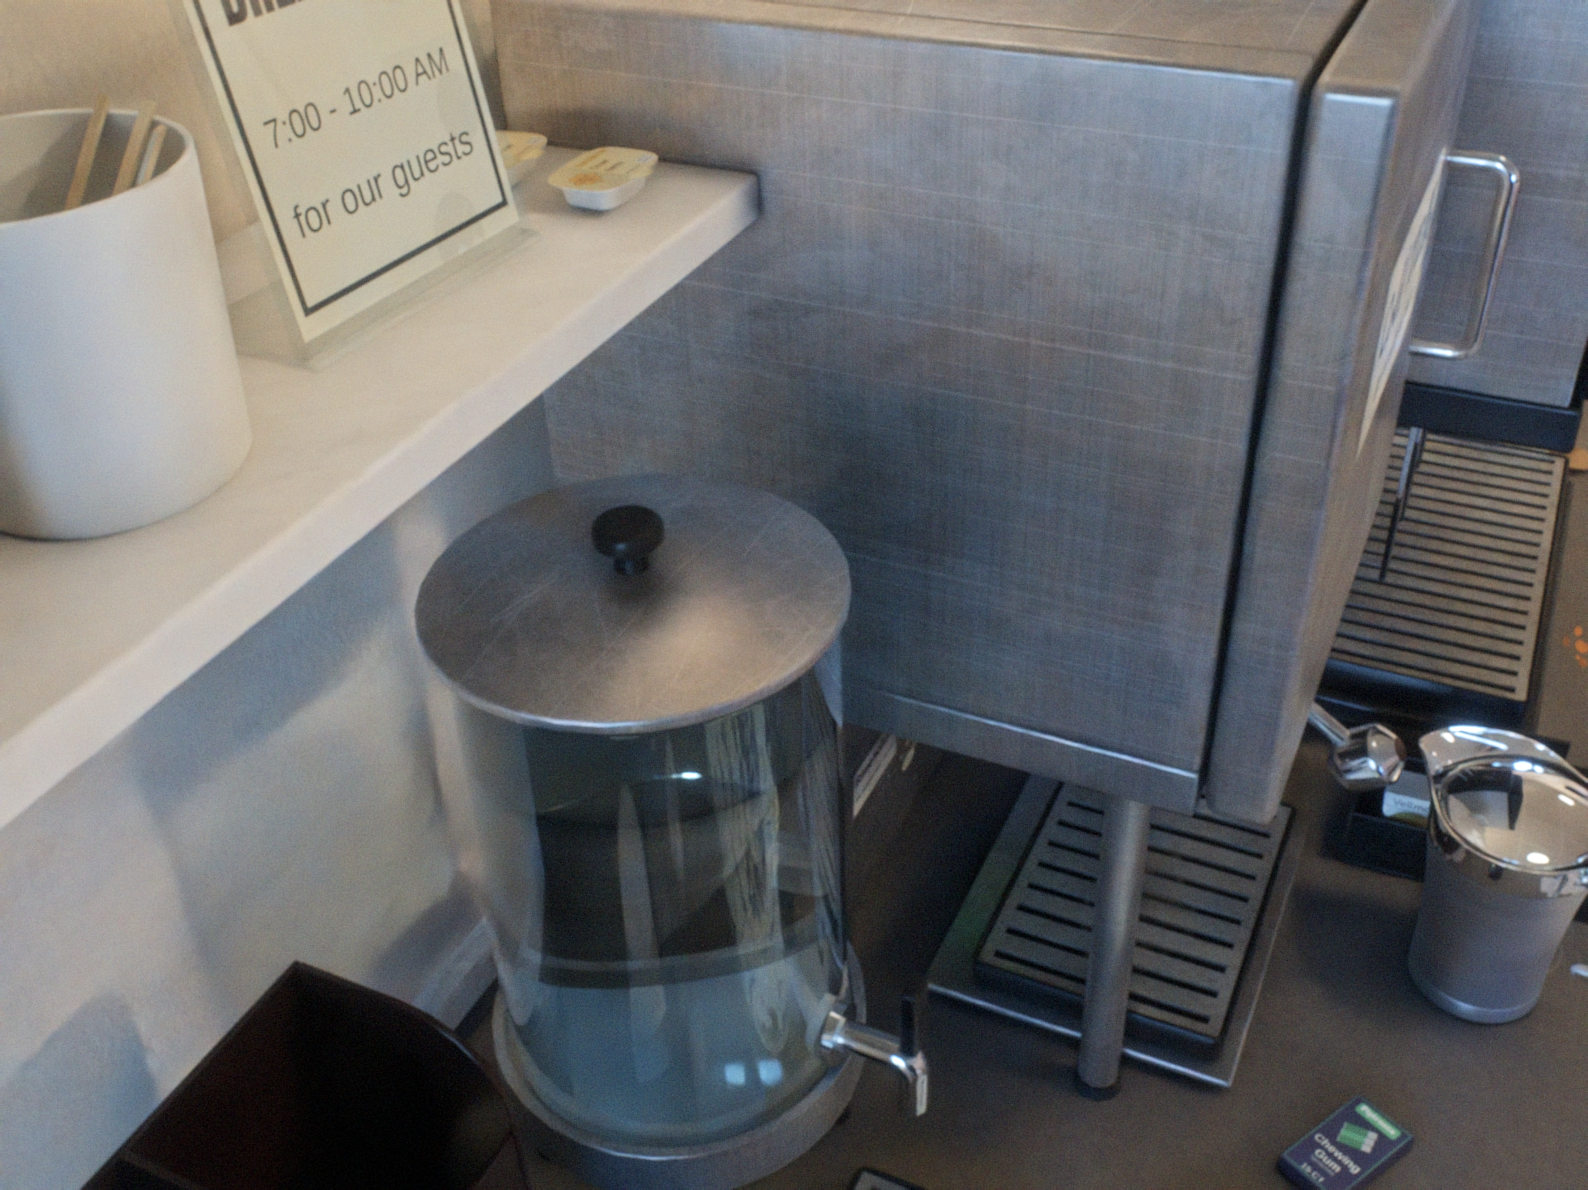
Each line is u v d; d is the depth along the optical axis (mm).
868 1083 1042
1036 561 800
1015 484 781
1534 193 1005
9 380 468
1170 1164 985
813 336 786
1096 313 714
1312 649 807
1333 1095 1022
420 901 980
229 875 812
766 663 656
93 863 724
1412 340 992
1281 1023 1070
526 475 982
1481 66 979
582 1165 803
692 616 674
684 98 746
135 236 465
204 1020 819
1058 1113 1018
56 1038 728
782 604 686
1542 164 994
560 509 755
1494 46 970
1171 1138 1000
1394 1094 1021
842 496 831
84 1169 763
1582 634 1406
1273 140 640
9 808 428
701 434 850
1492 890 989
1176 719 815
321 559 523
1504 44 967
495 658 663
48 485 491
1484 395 1088
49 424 478
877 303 760
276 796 832
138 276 470
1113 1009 979
